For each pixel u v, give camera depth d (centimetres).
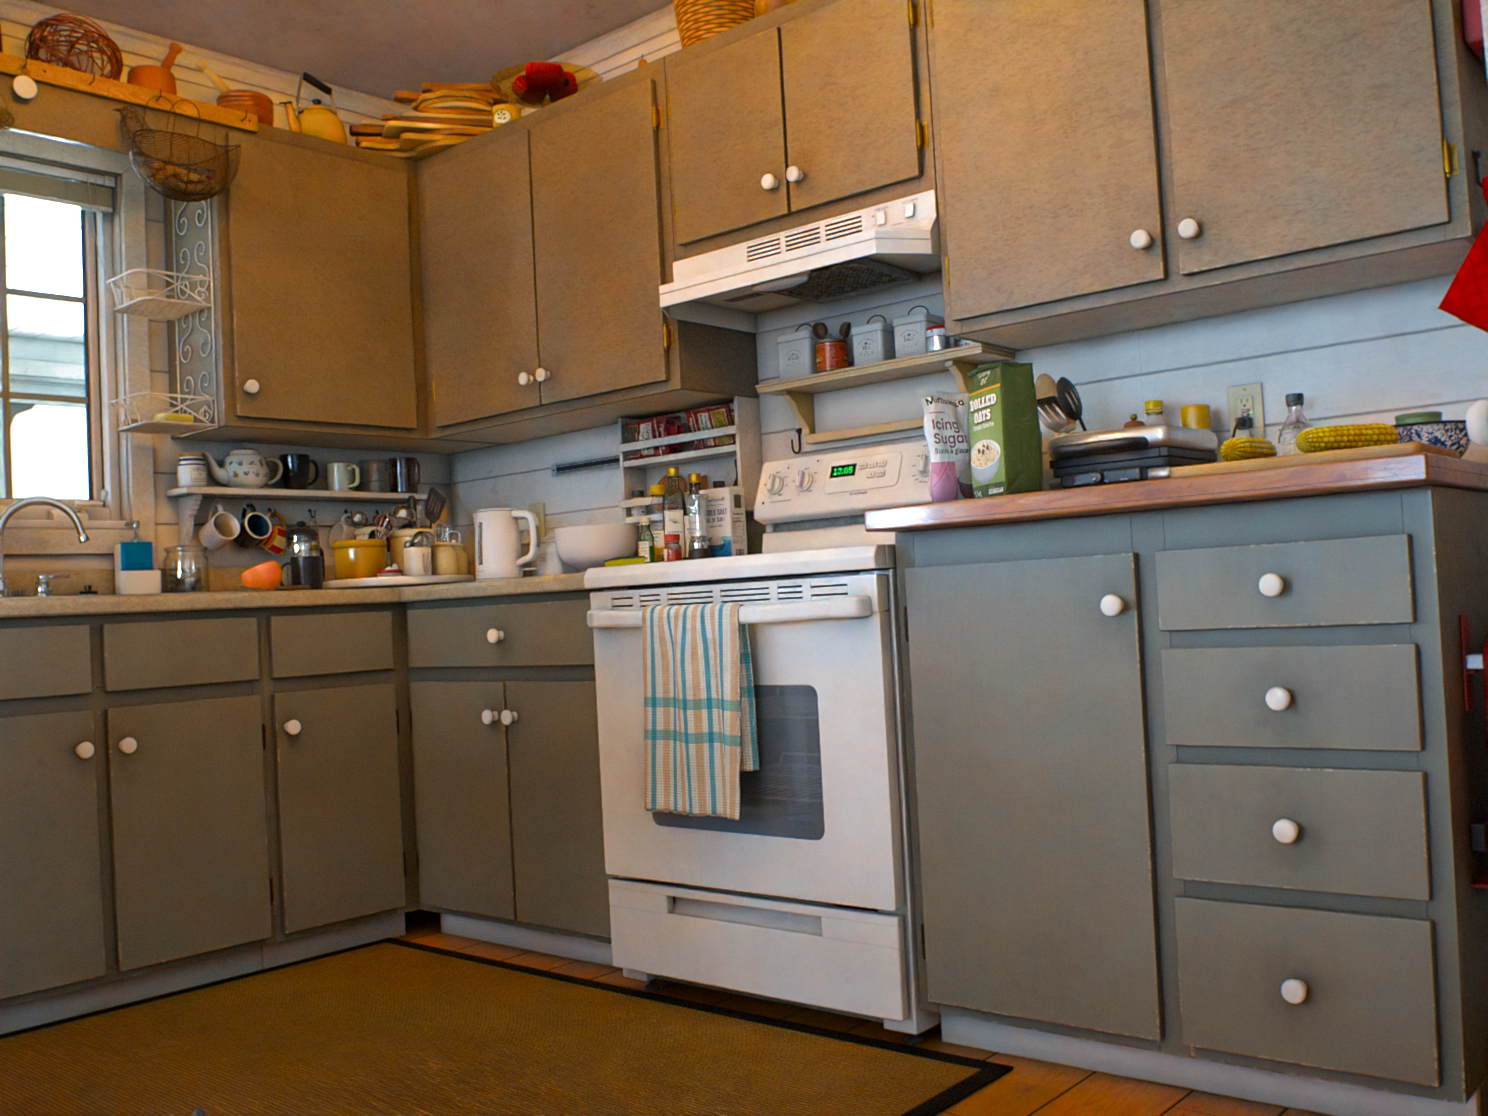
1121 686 214.5
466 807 333.0
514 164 368.4
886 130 288.4
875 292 328.9
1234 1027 202.9
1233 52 239.2
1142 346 285.1
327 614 332.7
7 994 270.7
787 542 330.3
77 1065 254.2
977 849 232.1
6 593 324.1
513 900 321.9
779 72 307.5
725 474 362.2
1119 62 253.5
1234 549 202.3
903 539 243.6
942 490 242.2
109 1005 294.3
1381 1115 196.9
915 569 239.7
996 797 229.5
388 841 341.8
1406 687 186.6
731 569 262.3
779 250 309.6
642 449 370.1
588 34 387.2
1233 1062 205.0
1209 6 241.9
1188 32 244.6
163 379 368.7
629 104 339.1
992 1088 222.1
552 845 312.2
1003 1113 211.1
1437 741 185.7
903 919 243.7
